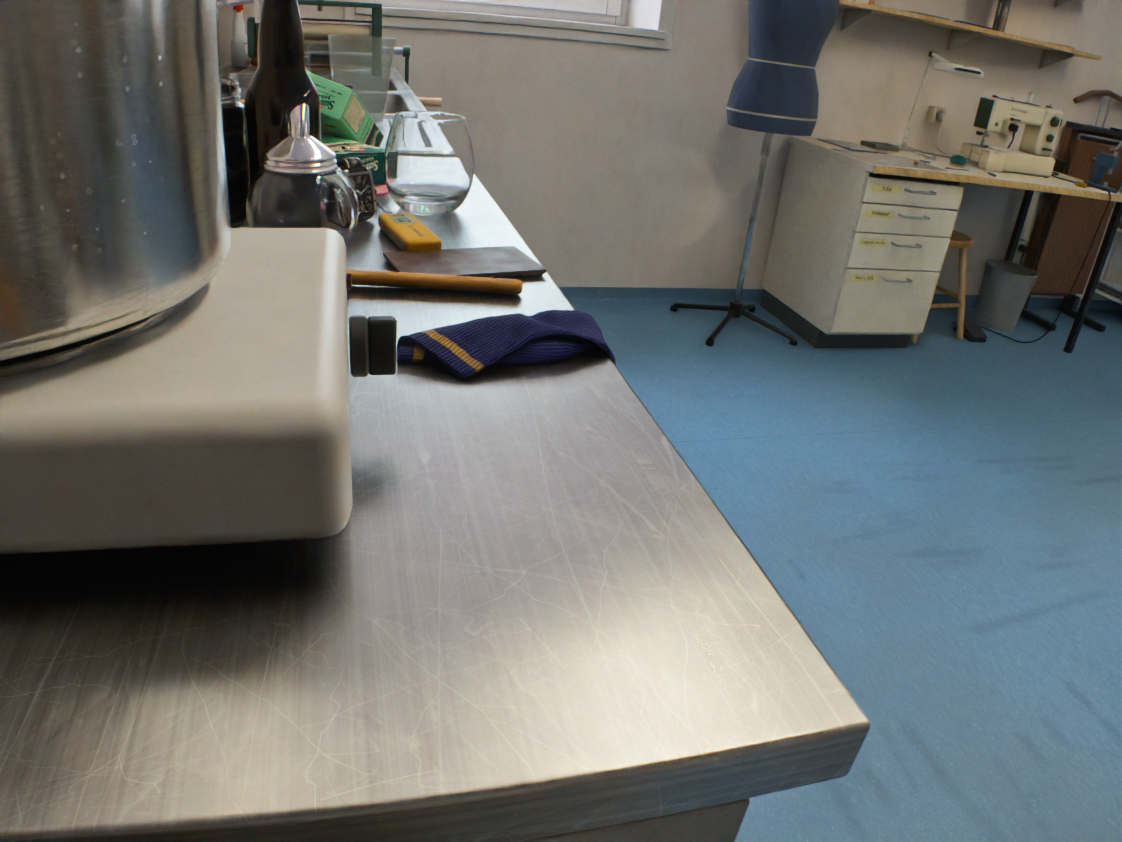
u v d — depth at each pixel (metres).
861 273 2.874
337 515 0.285
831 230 2.922
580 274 3.248
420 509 0.339
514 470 0.374
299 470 0.270
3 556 0.281
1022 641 1.612
